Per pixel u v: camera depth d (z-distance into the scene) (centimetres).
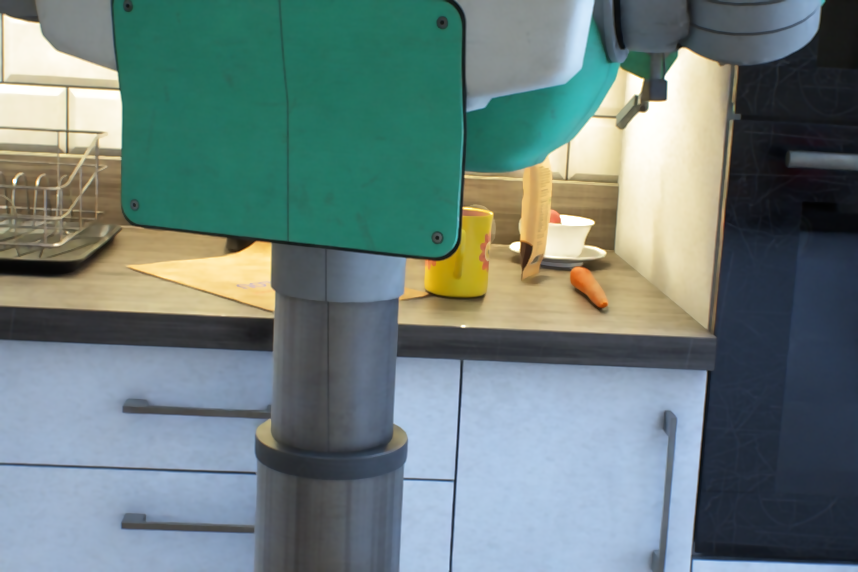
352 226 83.9
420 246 82.6
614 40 86.2
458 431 150.5
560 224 186.9
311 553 94.5
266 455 95.4
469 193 203.4
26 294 148.0
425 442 149.2
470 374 148.2
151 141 87.9
